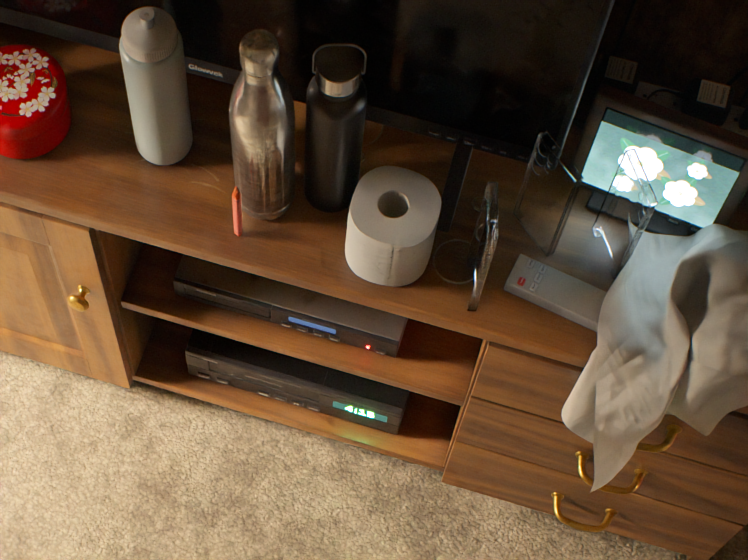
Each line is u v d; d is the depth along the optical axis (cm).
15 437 219.2
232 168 166.7
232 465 217.3
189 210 164.6
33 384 222.5
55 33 165.1
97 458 217.9
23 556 212.2
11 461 217.7
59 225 168.1
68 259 176.4
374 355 187.1
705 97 161.7
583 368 160.2
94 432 219.4
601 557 211.4
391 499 215.1
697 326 154.6
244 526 213.7
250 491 215.7
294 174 158.2
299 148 167.6
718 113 161.8
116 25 159.5
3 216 170.8
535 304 159.8
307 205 164.8
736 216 163.8
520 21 137.0
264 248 162.7
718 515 186.0
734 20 161.1
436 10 139.5
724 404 155.8
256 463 217.4
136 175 166.4
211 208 164.7
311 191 161.4
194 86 170.9
